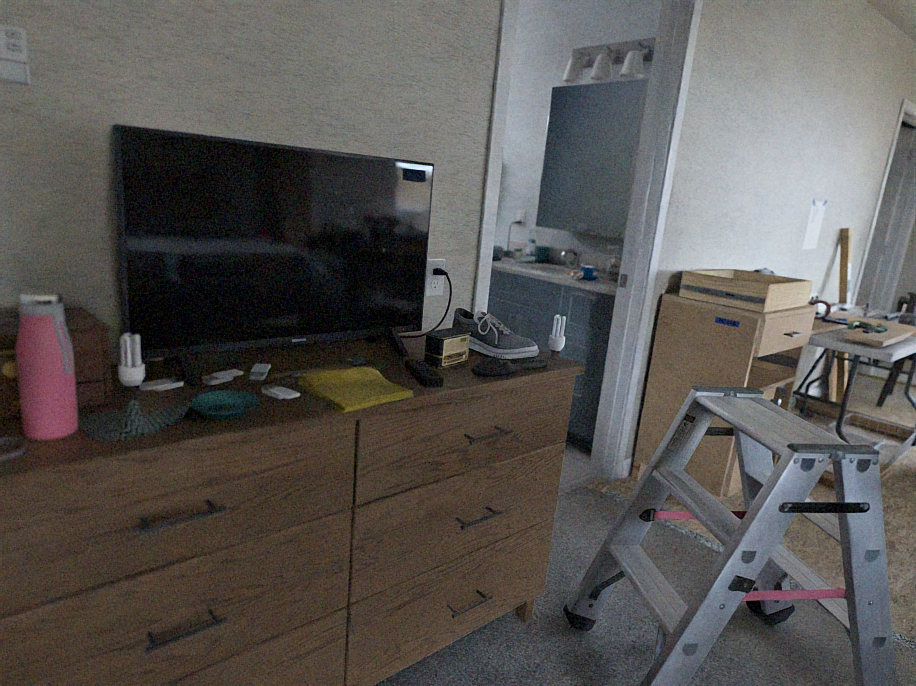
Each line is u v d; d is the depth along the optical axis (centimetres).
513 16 176.3
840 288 399.8
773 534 133.2
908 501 288.3
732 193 290.3
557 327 160.2
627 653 174.3
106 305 127.0
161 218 115.6
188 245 120.0
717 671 170.4
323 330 144.7
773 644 183.3
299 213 133.5
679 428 167.9
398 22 154.5
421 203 154.2
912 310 414.5
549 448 163.5
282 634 120.3
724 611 136.9
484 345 162.4
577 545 226.8
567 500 260.3
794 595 142.9
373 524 128.4
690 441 169.6
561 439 166.1
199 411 108.0
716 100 260.9
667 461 170.2
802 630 190.7
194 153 116.5
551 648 173.6
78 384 102.8
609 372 277.2
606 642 177.9
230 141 120.3
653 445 276.8
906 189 495.5
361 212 143.5
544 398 156.5
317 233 137.5
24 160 112.2
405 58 158.4
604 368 290.9
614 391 274.9
